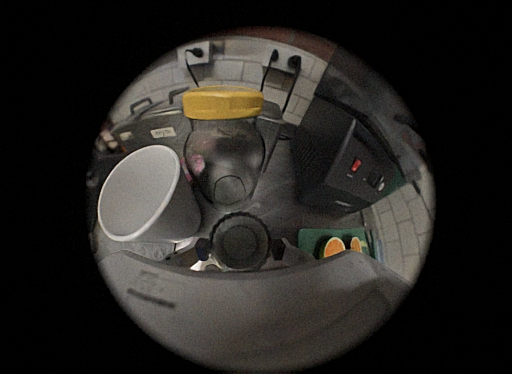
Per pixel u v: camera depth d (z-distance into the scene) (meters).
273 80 0.193
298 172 0.232
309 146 0.189
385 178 0.120
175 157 0.064
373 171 0.112
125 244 0.088
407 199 0.152
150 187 0.091
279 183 0.243
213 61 0.119
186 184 0.080
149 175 0.080
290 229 0.197
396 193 0.207
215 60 0.117
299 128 0.246
